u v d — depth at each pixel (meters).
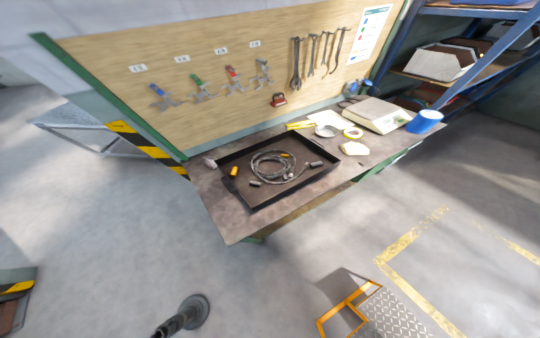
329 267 1.277
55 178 2.059
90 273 1.341
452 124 2.323
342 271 1.256
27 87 4.203
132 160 2.198
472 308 1.083
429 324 1.046
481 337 0.998
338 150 0.982
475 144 2.046
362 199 1.640
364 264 1.278
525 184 1.650
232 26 0.583
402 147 0.969
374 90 1.414
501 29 1.357
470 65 1.028
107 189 1.899
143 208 1.710
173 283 1.265
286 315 1.110
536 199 1.543
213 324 1.101
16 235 1.591
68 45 0.439
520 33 0.732
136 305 1.189
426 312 1.082
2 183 2.052
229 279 1.262
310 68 0.863
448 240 1.356
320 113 1.251
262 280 1.246
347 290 1.179
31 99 3.695
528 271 1.194
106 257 1.415
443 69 1.049
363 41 0.941
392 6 0.852
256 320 1.102
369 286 1.185
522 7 0.720
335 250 1.353
